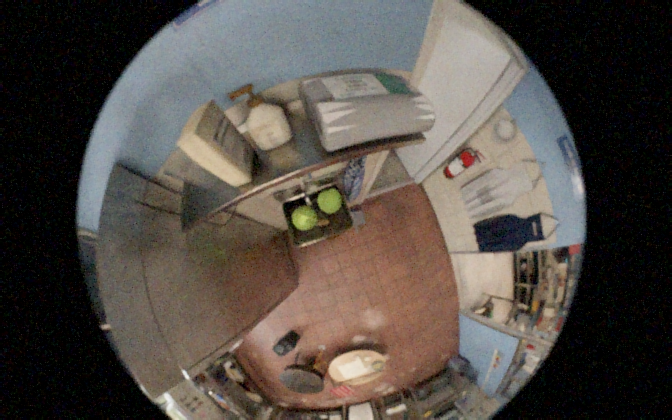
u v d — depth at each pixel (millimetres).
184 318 234
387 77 222
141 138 106
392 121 226
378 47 182
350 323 1541
